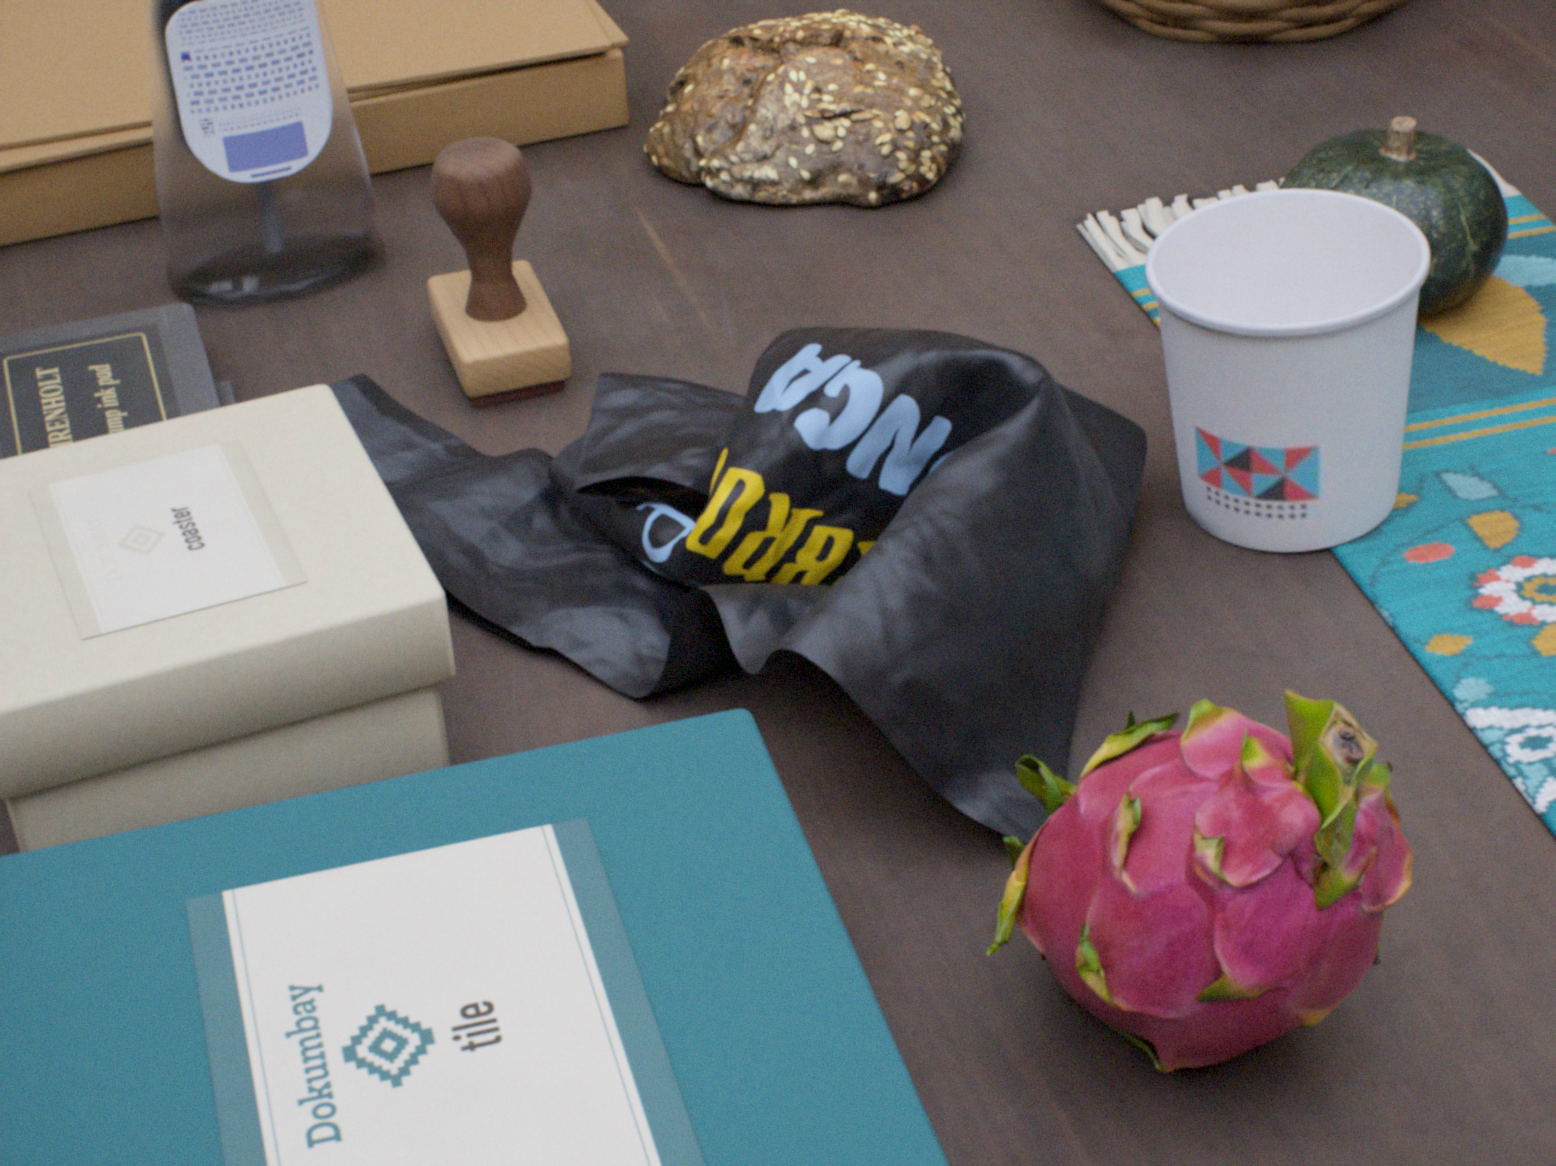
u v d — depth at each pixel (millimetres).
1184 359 809
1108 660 795
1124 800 621
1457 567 819
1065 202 1023
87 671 705
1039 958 697
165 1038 610
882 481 789
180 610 724
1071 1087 660
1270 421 803
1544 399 891
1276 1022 624
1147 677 788
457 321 934
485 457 893
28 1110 595
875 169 1020
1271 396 797
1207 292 851
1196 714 623
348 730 740
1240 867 596
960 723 725
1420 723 765
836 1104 583
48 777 709
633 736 688
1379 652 792
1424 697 774
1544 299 940
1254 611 811
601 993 614
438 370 948
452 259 1012
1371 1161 636
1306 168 931
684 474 814
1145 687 784
